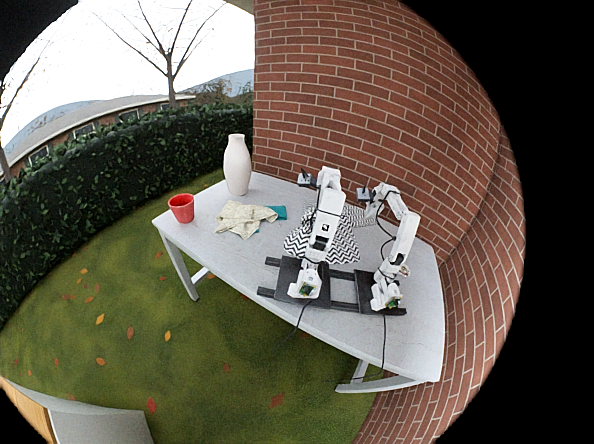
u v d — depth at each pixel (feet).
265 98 2.840
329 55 1.562
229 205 2.360
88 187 4.822
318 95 2.231
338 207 1.103
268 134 3.355
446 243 1.813
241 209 2.299
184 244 1.965
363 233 2.091
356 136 2.291
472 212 1.086
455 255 1.597
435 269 1.456
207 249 1.906
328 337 1.161
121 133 5.037
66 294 3.626
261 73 2.484
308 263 1.352
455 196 1.352
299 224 2.235
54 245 4.120
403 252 1.035
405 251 1.027
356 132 2.247
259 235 2.075
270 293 1.419
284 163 3.566
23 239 2.722
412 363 0.720
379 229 2.160
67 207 4.126
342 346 1.108
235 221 2.169
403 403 0.944
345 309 1.281
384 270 1.177
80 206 4.745
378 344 0.988
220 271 1.688
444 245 1.866
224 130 9.546
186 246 1.941
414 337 0.908
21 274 2.688
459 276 1.304
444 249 1.887
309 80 2.121
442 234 1.844
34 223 3.105
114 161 5.278
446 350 0.850
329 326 1.207
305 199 2.714
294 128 2.936
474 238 1.036
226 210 2.334
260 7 1.225
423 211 2.037
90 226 5.462
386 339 1.000
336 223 1.145
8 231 1.991
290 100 2.596
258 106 3.046
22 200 2.399
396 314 1.086
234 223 2.163
